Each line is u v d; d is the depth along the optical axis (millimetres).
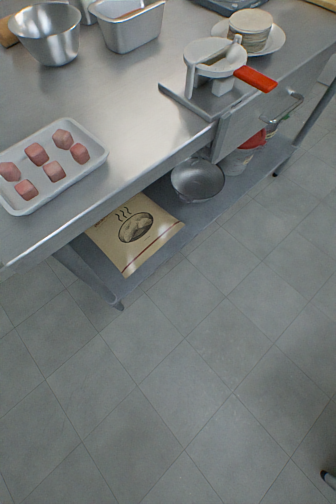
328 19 536
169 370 1005
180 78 429
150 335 1067
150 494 839
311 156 1515
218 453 884
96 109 414
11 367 1020
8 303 1140
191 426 921
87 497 838
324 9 557
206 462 874
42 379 999
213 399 958
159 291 1153
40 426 929
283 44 462
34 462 882
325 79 1798
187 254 1235
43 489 849
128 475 862
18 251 298
